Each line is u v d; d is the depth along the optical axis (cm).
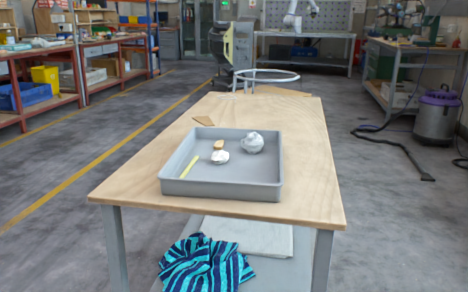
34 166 273.6
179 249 137.4
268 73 709.1
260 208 79.3
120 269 92.1
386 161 293.1
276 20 783.4
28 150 304.4
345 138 345.5
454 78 361.9
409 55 436.9
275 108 162.4
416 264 172.8
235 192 81.6
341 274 165.3
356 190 244.1
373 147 323.4
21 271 164.0
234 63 509.9
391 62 537.1
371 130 361.7
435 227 203.2
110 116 405.3
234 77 221.6
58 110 426.6
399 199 233.2
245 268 132.5
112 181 90.8
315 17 764.6
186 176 93.2
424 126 322.5
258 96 185.2
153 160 103.9
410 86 432.4
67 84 465.5
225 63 573.0
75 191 236.8
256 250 142.3
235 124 138.3
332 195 85.5
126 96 501.0
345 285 158.7
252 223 160.3
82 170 267.7
